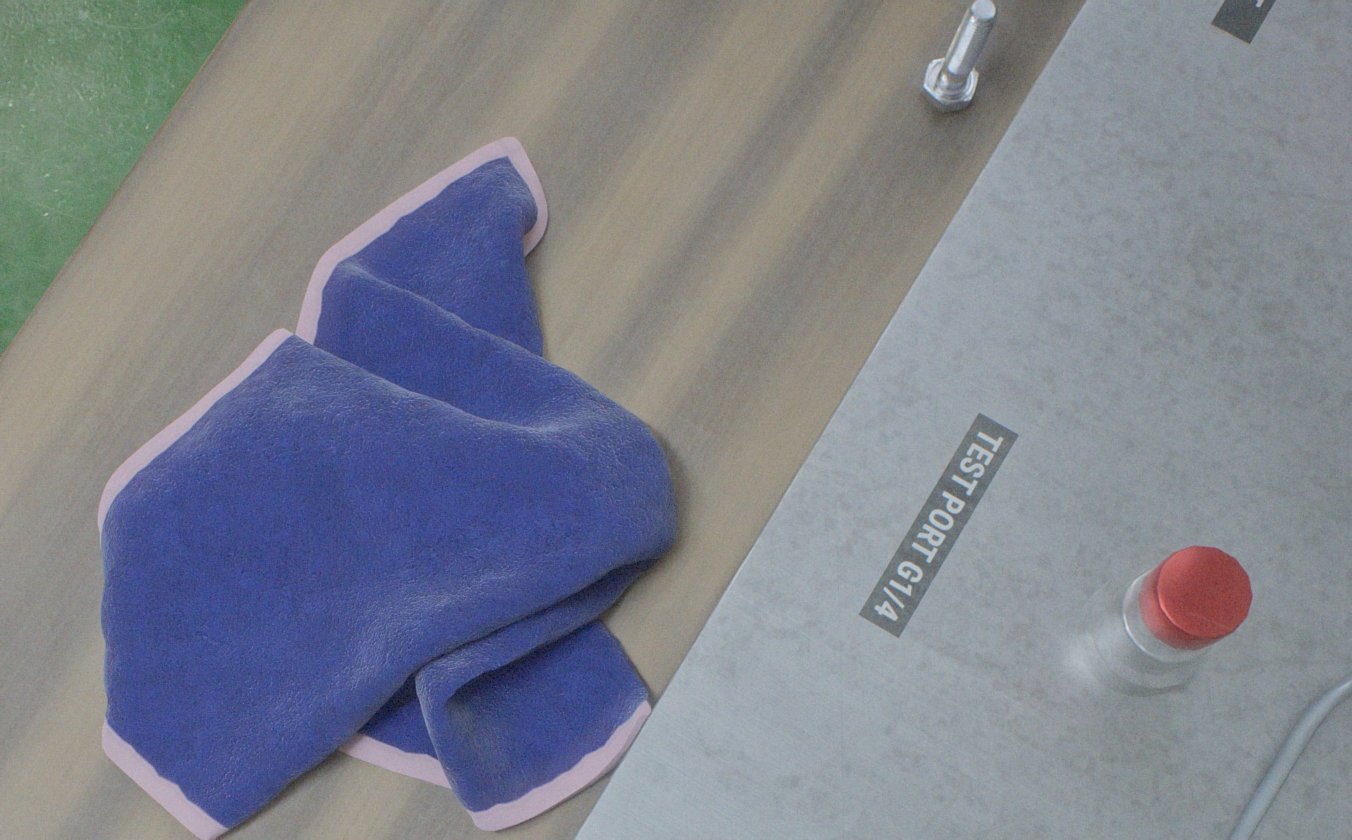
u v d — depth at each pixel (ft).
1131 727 1.633
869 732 1.639
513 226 1.922
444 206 1.971
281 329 1.943
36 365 1.968
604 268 1.971
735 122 1.998
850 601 1.661
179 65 5.126
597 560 1.802
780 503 1.680
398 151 2.002
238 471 1.867
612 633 1.897
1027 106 1.744
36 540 1.932
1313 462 1.673
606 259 1.973
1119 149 1.734
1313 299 1.702
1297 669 1.639
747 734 1.641
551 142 1.999
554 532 1.817
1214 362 1.693
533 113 2.006
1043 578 1.660
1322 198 1.719
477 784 1.819
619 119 2.002
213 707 1.877
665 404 1.941
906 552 1.667
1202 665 1.602
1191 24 1.755
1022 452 1.682
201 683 1.881
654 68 2.012
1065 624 1.652
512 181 1.962
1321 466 1.672
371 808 1.871
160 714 1.874
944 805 1.625
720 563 1.908
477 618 1.795
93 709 1.897
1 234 5.047
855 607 1.660
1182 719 1.633
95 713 1.897
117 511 1.882
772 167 1.987
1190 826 1.616
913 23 2.013
